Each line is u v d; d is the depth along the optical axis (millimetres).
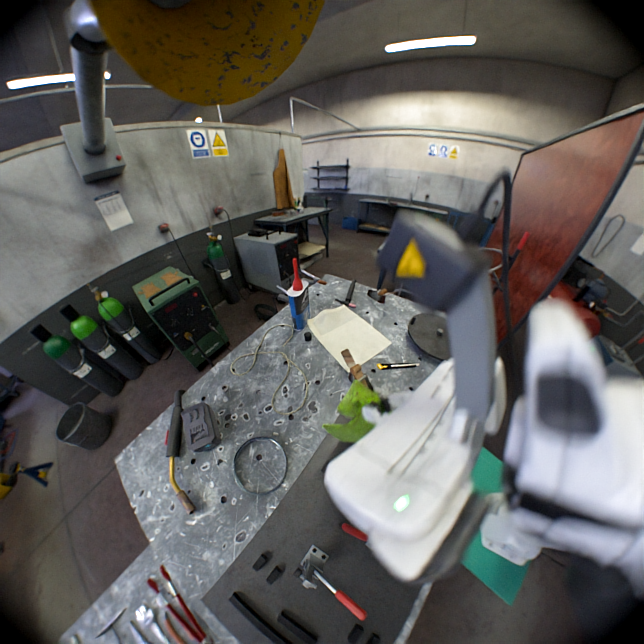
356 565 200
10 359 546
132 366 1361
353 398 205
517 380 92
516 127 1559
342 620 130
